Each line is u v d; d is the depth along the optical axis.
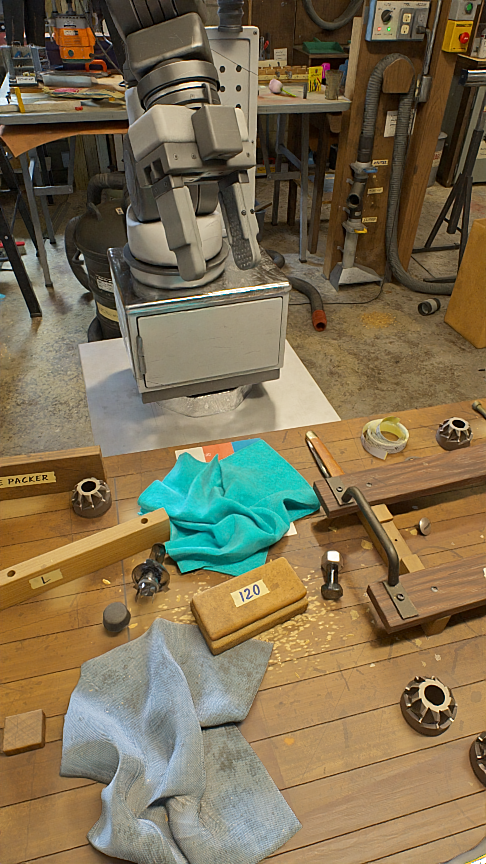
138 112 0.689
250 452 0.766
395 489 0.655
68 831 0.438
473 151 2.787
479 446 0.714
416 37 2.260
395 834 0.441
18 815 0.446
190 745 0.454
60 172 4.170
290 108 2.301
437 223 3.184
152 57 0.424
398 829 0.443
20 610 0.583
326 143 2.904
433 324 2.727
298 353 2.512
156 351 0.826
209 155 0.431
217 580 0.615
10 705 0.510
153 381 0.861
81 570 0.607
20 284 2.612
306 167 2.952
